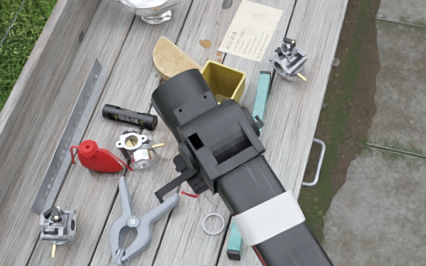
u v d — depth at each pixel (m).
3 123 0.952
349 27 2.098
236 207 0.450
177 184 0.642
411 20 2.094
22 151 1.024
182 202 0.990
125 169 1.026
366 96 1.970
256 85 1.080
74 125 1.069
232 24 1.142
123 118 1.047
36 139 1.062
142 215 0.985
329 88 1.995
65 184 1.019
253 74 1.090
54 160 1.005
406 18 2.100
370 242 1.756
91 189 1.012
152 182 1.010
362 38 2.072
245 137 0.465
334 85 1.999
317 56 1.098
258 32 1.130
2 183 0.984
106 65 1.121
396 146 1.886
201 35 1.137
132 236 0.970
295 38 1.119
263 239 0.442
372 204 1.807
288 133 1.033
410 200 1.804
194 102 0.519
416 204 1.797
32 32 2.163
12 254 0.971
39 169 1.035
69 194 1.011
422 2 2.125
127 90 1.094
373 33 2.078
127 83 1.101
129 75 1.108
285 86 1.075
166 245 0.960
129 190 1.006
